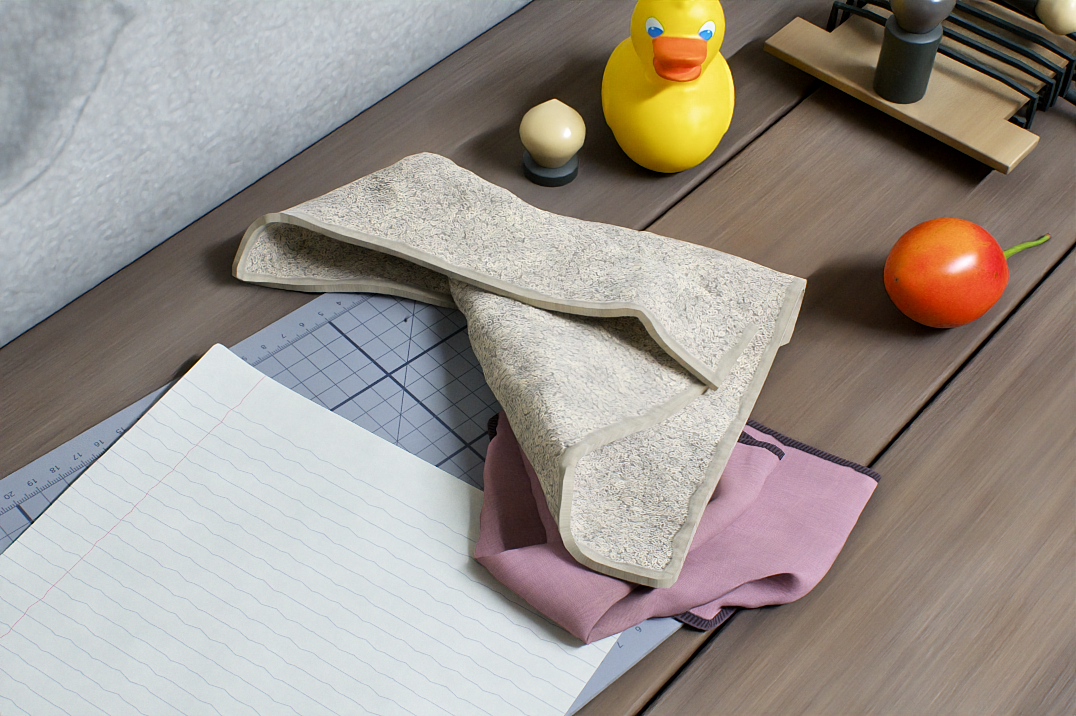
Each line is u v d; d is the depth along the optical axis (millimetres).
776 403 673
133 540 607
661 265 679
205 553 605
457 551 610
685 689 578
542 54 828
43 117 635
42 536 606
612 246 688
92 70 642
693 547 599
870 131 797
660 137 739
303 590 595
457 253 677
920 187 770
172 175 713
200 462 634
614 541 591
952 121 773
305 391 662
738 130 793
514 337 647
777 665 587
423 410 658
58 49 623
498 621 590
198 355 678
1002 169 756
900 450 658
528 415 614
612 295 663
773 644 593
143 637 579
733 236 741
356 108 794
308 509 621
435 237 680
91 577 595
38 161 645
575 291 669
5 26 597
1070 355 699
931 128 771
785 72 827
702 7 718
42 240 670
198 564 601
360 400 660
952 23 828
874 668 588
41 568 597
